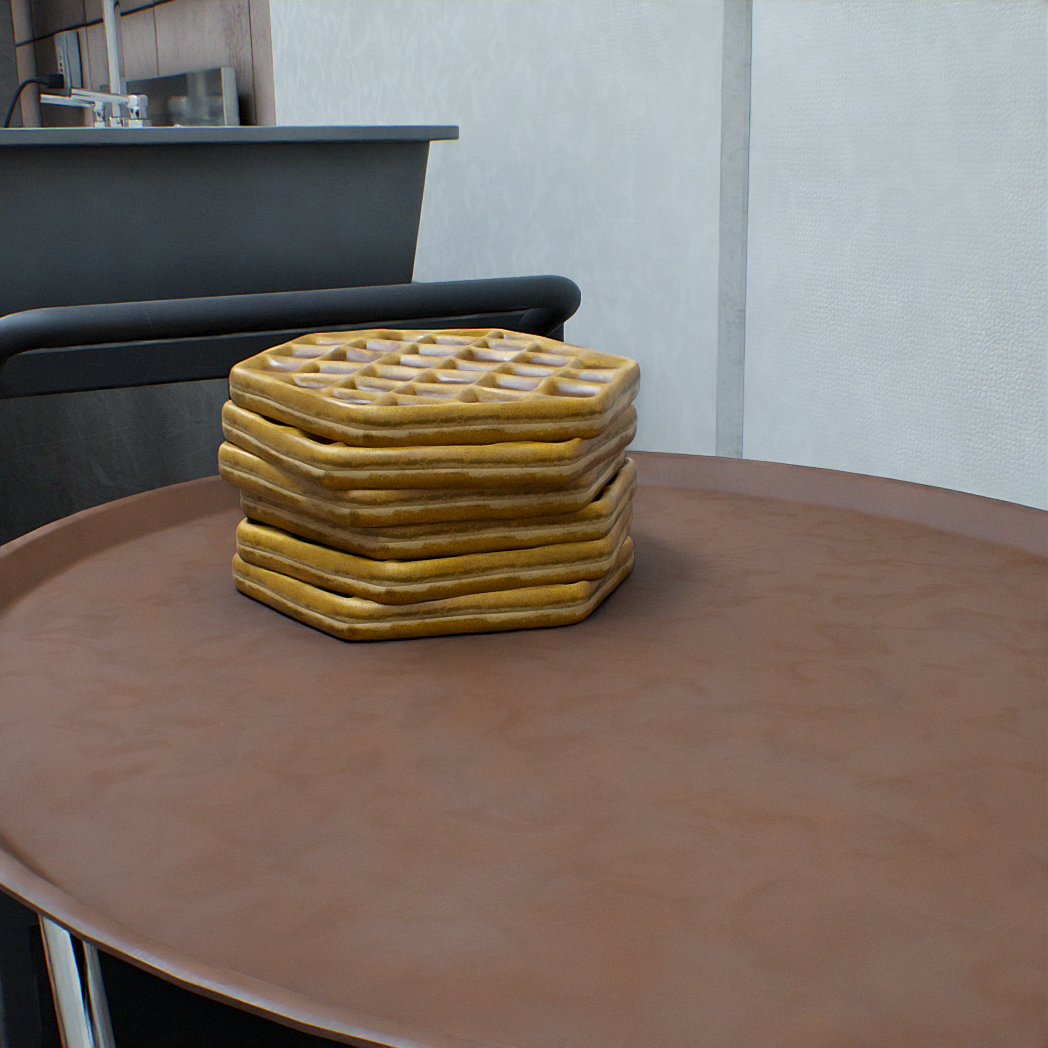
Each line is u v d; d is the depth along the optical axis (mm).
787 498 856
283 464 630
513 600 633
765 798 474
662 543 773
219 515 841
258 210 1064
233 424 668
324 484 607
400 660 605
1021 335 823
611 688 571
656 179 1105
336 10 1570
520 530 637
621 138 1138
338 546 639
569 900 413
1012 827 452
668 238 1102
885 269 908
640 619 652
